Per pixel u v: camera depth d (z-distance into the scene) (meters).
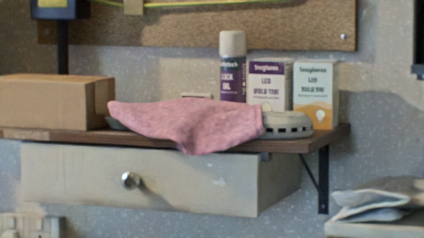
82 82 2.143
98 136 2.128
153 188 2.110
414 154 2.225
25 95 2.184
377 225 1.853
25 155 2.189
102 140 2.126
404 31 2.206
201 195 2.081
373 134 2.247
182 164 2.086
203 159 2.072
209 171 2.071
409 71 2.211
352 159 2.266
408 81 2.213
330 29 2.234
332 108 2.163
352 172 2.269
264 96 2.196
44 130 2.166
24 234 2.485
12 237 2.469
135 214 2.432
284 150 2.014
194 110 2.080
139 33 2.365
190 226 2.394
